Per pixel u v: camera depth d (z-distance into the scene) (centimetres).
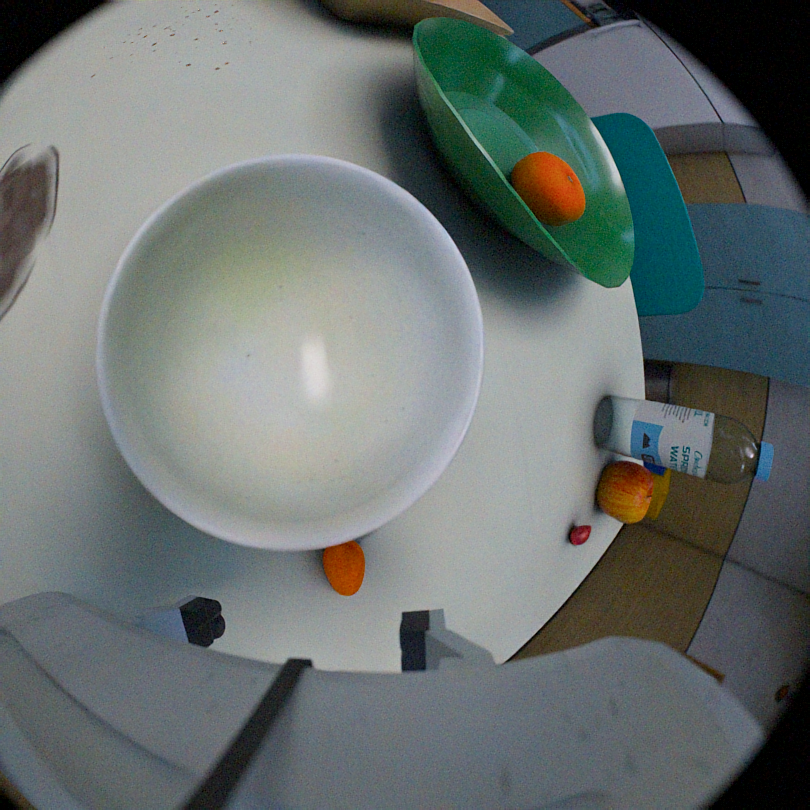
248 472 11.8
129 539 13.1
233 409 12.7
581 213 15.5
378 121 13.5
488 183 11.3
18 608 5.1
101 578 12.6
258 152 11.7
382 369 14.1
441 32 7.4
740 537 103.5
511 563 26.4
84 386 11.0
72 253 9.1
